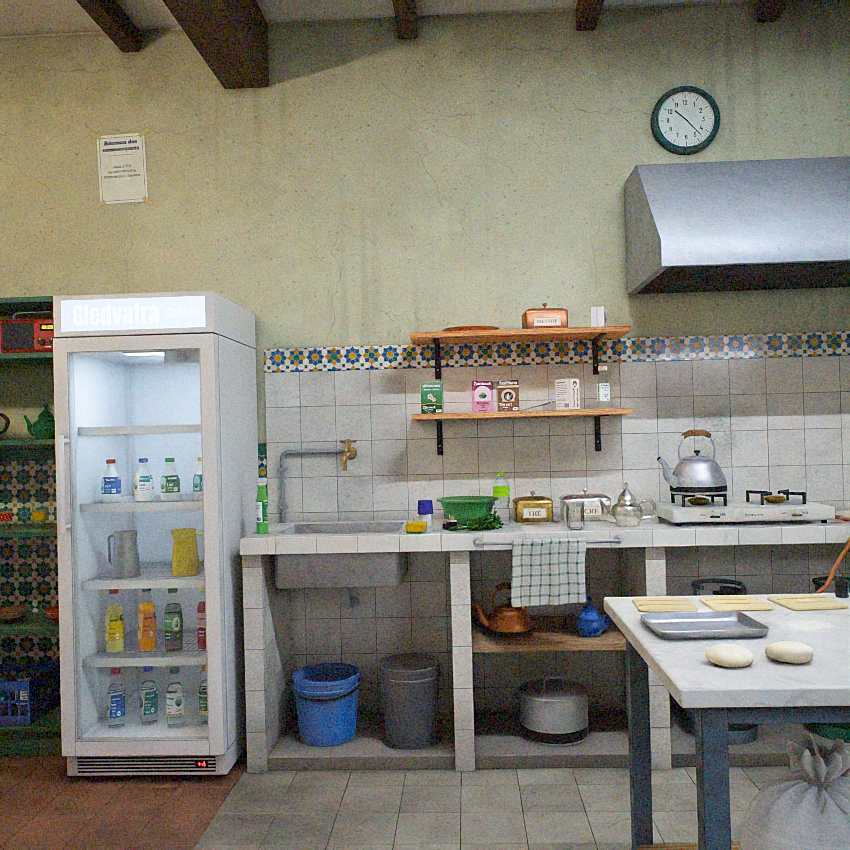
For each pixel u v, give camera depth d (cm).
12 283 351.1
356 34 345.7
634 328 339.4
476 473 340.7
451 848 238.4
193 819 260.9
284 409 344.5
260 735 295.2
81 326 288.2
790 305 336.7
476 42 343.4
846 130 336.4
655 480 337.5
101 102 350.2
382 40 345.1
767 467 335.6
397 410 342.4
